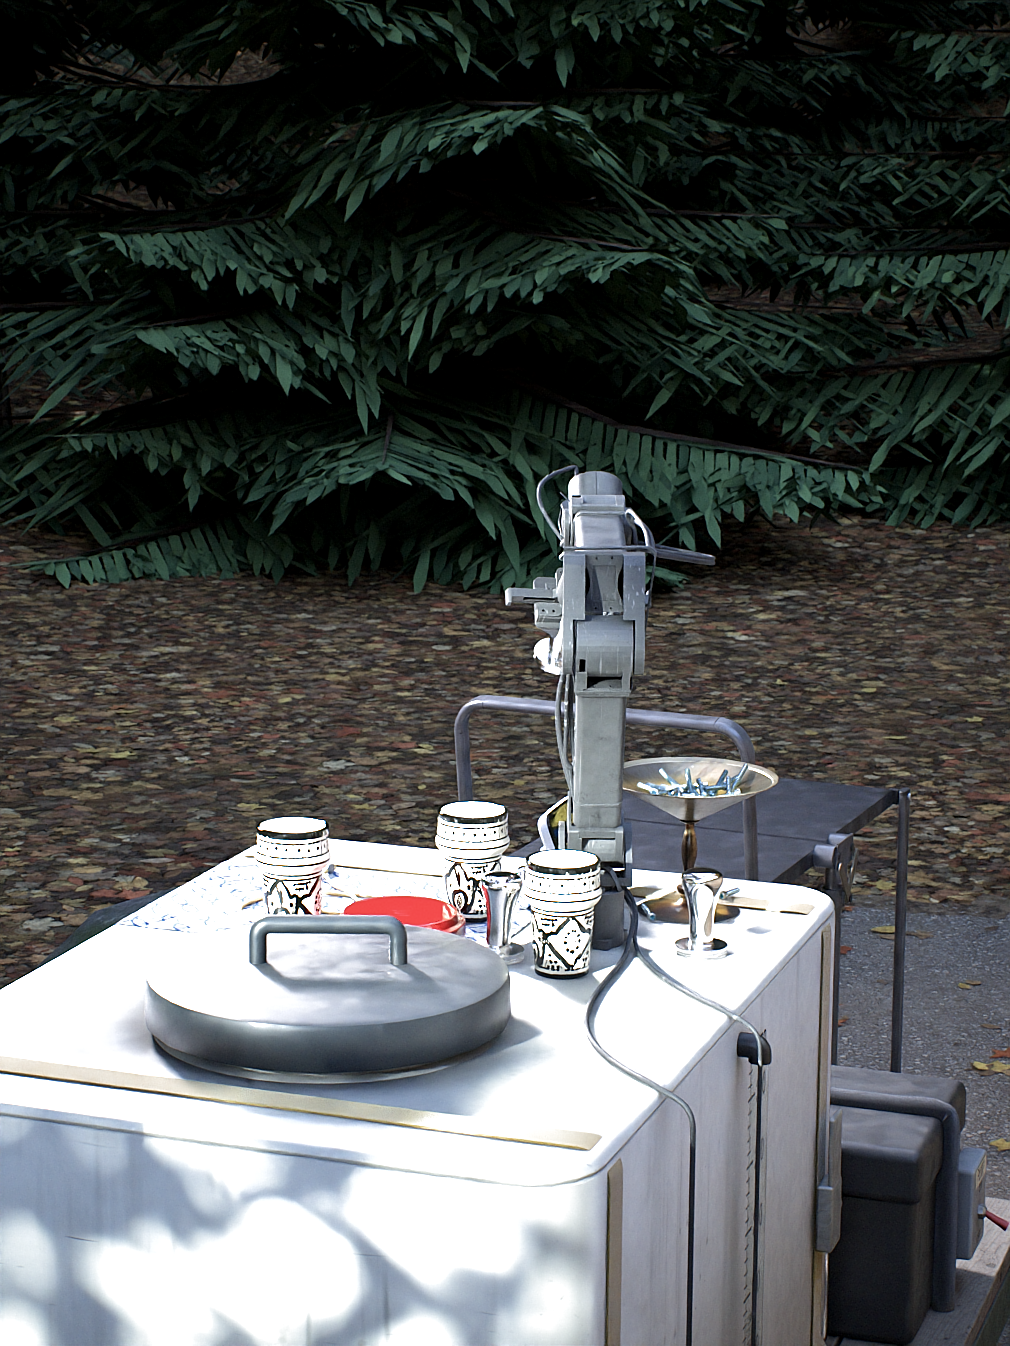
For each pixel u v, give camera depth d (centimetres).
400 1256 259.3
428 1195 257.4
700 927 318.4
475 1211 256.1
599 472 335.4
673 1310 284.1
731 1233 304.1
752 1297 301.3
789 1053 323.9
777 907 337.6
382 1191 258.9
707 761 343.2
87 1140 268.1
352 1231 260.5
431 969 291.1
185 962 293.5
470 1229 256.6
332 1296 262.2
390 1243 259.4
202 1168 264.6
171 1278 267.5
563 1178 255.2
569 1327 257.7
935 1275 366.7
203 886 344.5
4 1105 270.8
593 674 305.4
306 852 320.0
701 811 330.2
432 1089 275.6
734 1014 298.3
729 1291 304.9
